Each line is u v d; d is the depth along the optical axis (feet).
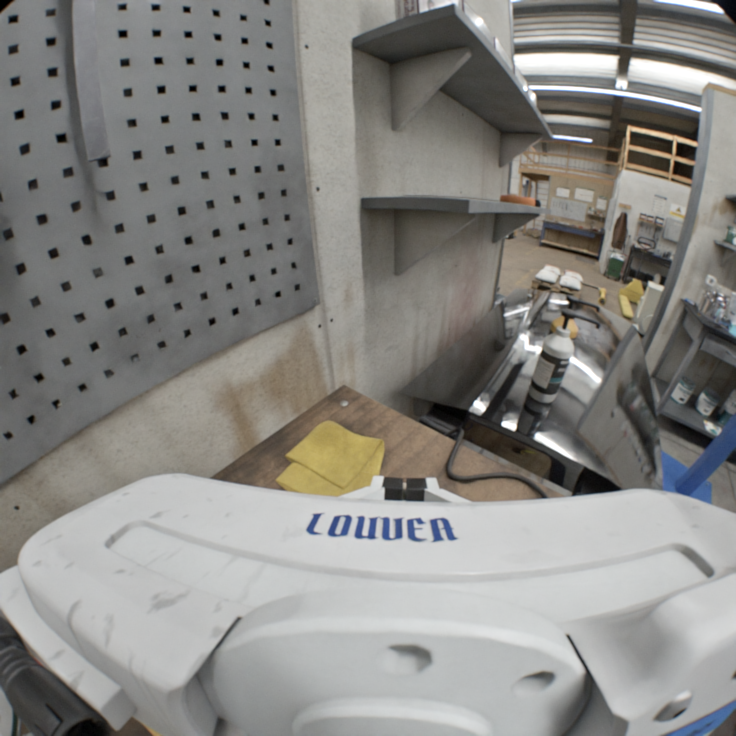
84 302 0.710
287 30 0.684
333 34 0.852
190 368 1.201
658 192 11.316
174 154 0.724
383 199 1.464
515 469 4.689
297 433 1.776
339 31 0.858
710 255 3.410
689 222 3.471
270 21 0.616
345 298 1.833
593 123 19.053
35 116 0.305
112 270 0.750
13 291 0.494
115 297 0.796
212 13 0.461
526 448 1.660
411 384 2.197
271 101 0.860
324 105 1.080
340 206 1.480
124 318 0.851
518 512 0.232
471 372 2.160
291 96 0.903
